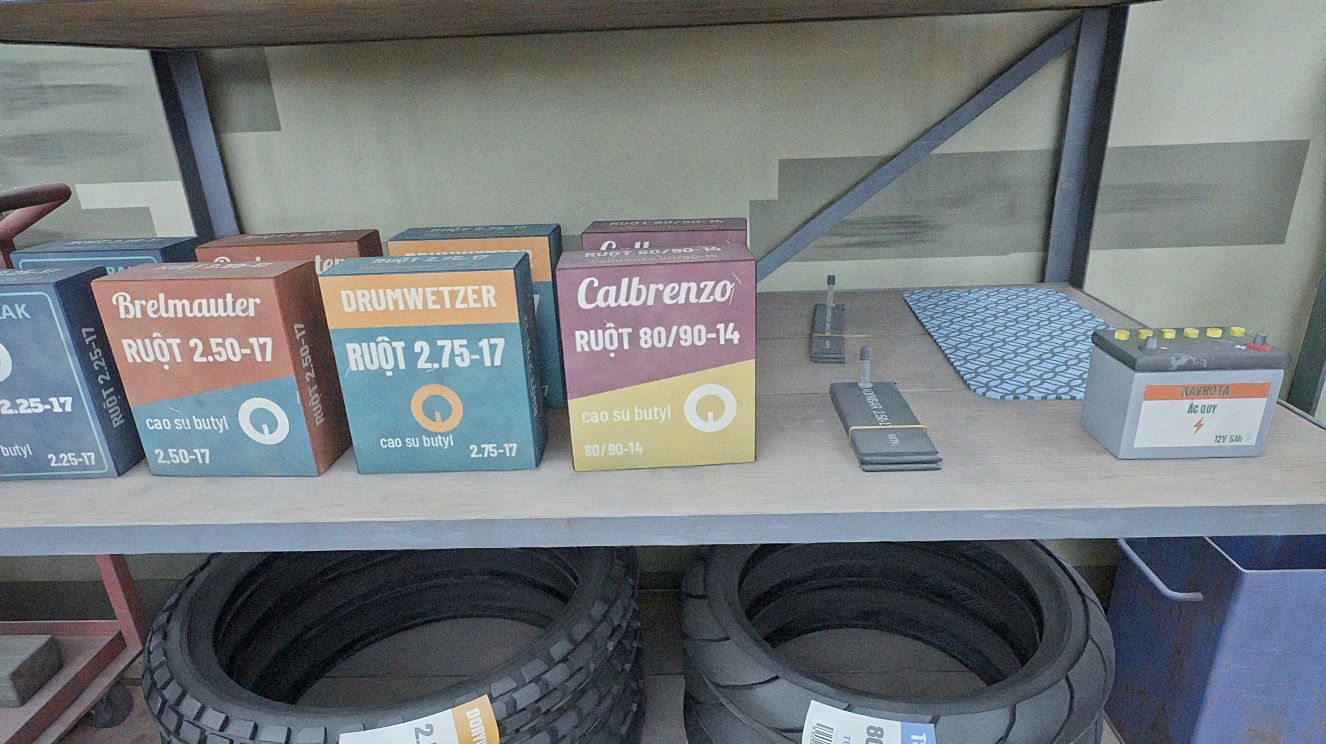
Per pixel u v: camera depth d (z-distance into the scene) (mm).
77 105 1086
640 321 591
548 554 1178
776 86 1049
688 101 1059
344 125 1085
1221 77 1027
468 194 1115
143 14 589
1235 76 1026
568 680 791
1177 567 947
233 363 614
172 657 813
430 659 1192
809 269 1140
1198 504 556
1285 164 1065
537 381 656
